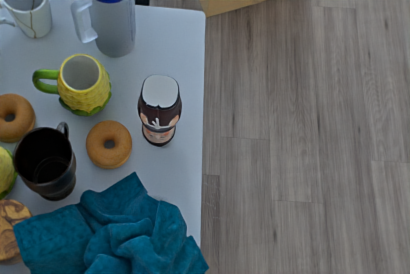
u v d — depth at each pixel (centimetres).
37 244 87.1
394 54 209.0
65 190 96.0
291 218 180.0
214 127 189.9
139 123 105.8
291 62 203.4
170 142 104.9
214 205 178.9
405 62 208.1
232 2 203.9
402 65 207.5
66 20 113.0
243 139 189.3
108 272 86.2
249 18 209.1
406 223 183.5
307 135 192.4
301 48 206.2
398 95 202.3
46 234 87.7
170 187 101.4
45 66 108.5
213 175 183.0
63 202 98.3
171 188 101.3
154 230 88.3
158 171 102.4
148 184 101.2
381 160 191.5
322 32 209.9
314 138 192.2
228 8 206.5
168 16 116.0
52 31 111.7
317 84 200.8
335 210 182.6
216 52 201.8
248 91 196.9
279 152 188.7
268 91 197.7
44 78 97.9
